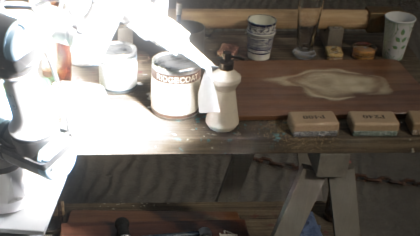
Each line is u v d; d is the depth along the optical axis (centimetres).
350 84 189.1
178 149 169.6
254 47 200.3
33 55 128.0
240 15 205.3
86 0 187.0
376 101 182.3
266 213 239.7
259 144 170.1
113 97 183.4
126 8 144.6
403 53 204.6
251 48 201.1
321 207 243.2
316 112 173.1
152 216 234.4
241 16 205.4
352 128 170.6
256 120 176.1
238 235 222.8
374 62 200.3
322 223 236.2
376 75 193.9
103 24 142.3
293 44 212.0
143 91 186.4
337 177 179.5
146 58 201.9
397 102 182.2
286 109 177.8
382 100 182.8
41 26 143.2
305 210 184.6
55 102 173.0
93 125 172.1
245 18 205.6
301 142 170.4
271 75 192.3
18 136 139.1
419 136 172.1
